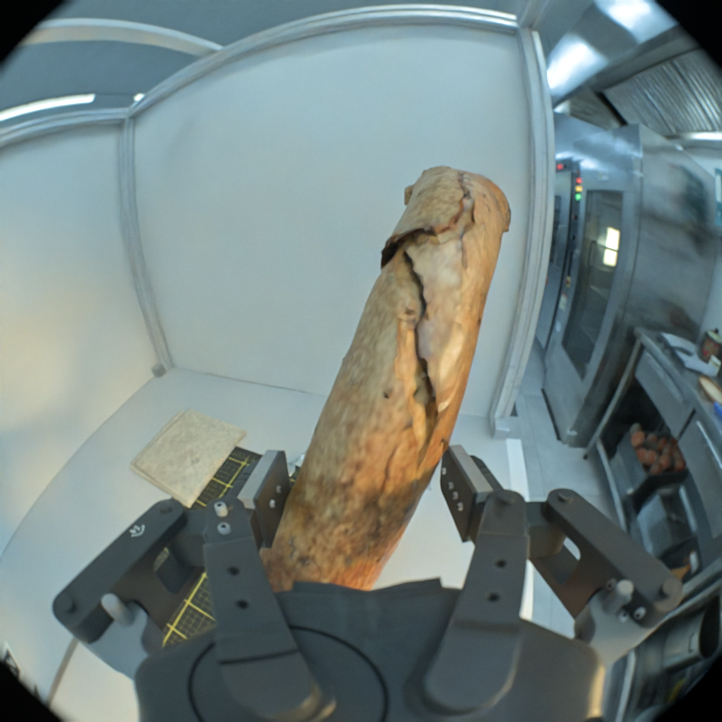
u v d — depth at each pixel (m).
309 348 0.552
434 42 0.216
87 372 0.450
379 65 0.261
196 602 0.230
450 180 0.110
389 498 0.091
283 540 0.092
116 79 0.817
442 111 0.287
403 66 0.255
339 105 0.313
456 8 0.147
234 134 0.363
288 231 0.443
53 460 0.336
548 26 0.539
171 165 0.411
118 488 0.360
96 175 0.344
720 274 0.545
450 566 0.292
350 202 0.396
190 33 0.722
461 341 0.097
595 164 0.949
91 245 0.403
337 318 0.505
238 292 0.529
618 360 1.100
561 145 2.533
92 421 0.464
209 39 0.906
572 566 0.054
